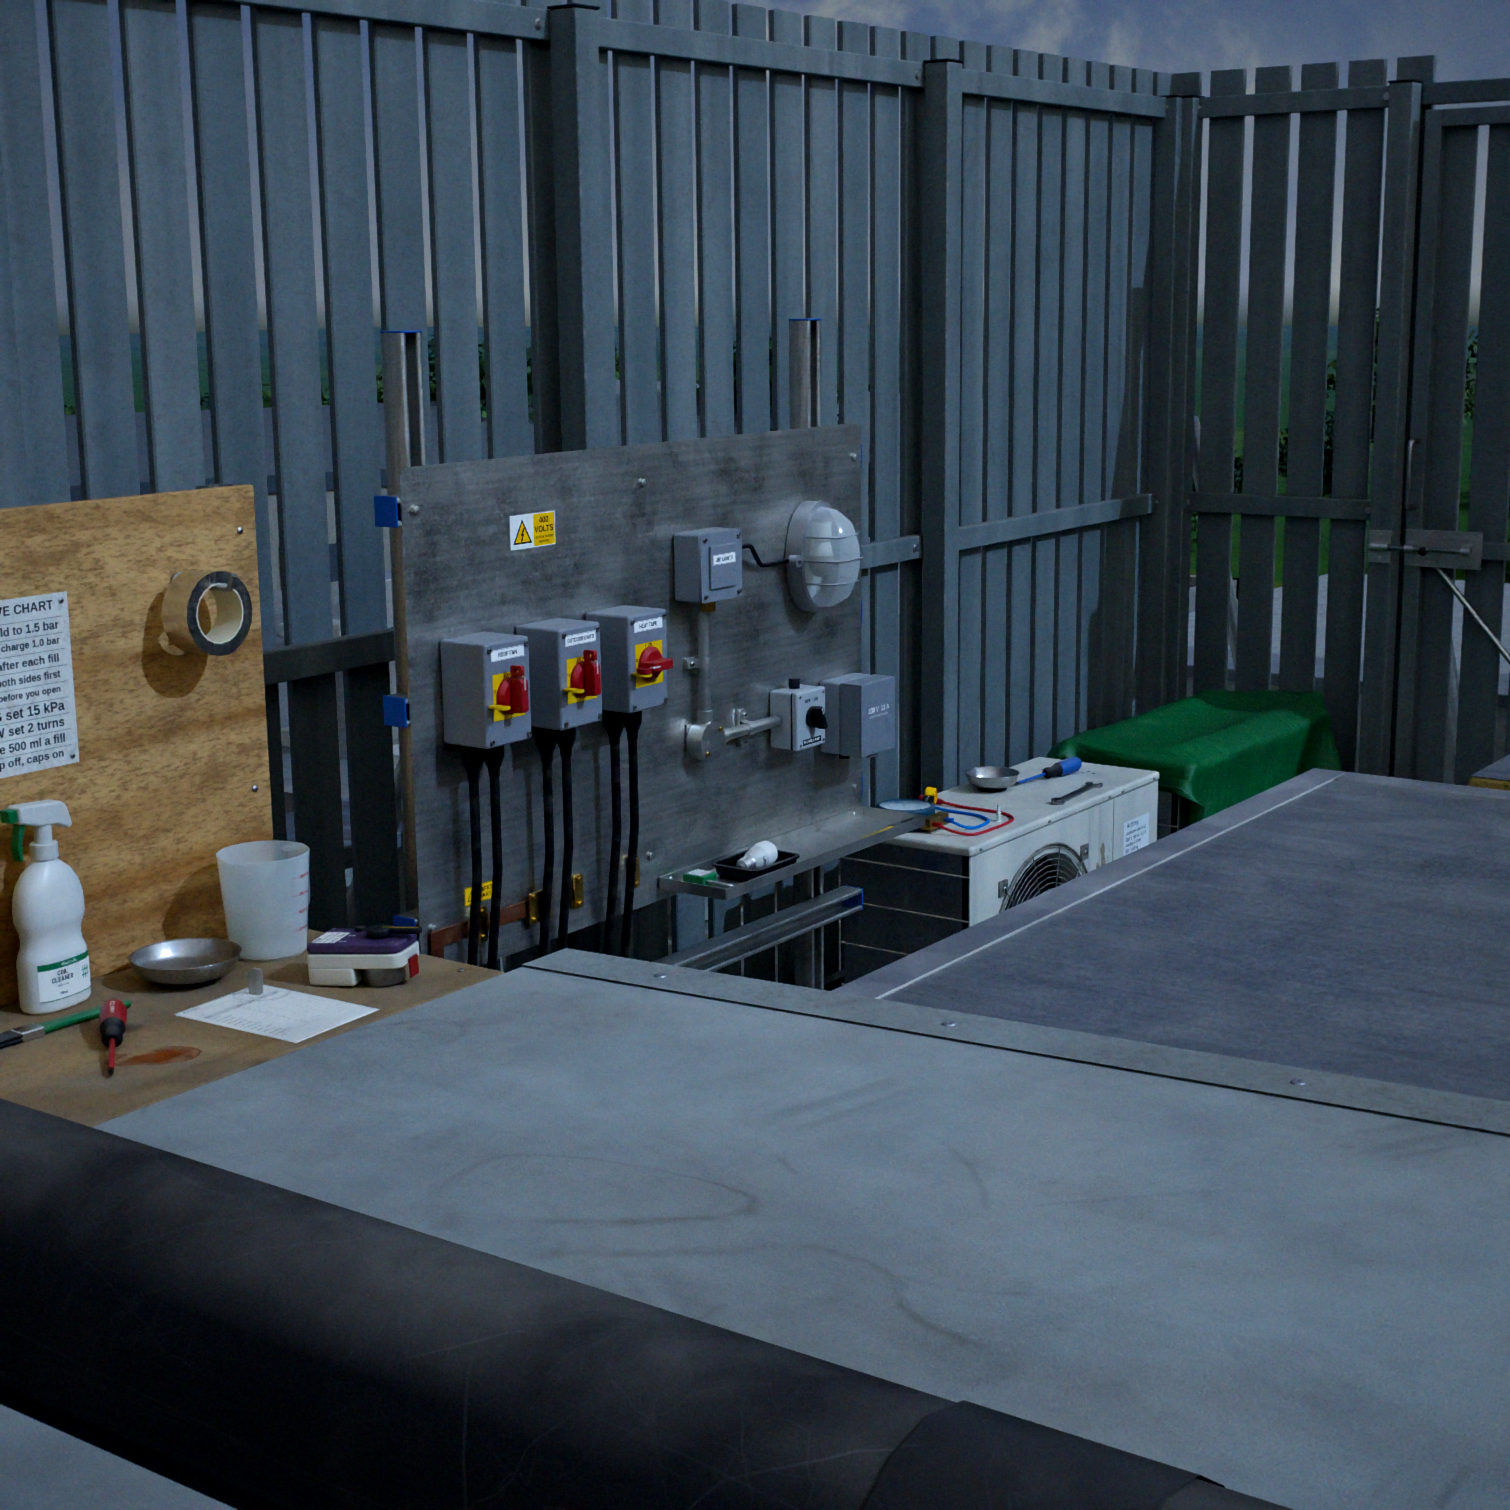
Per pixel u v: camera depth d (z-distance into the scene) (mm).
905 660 4939
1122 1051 1286
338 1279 478
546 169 3807
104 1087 2520
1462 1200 1054
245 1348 478
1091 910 1972
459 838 3234
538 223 3806
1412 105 5255
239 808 3097
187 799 3020
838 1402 417
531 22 3694
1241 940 1876
